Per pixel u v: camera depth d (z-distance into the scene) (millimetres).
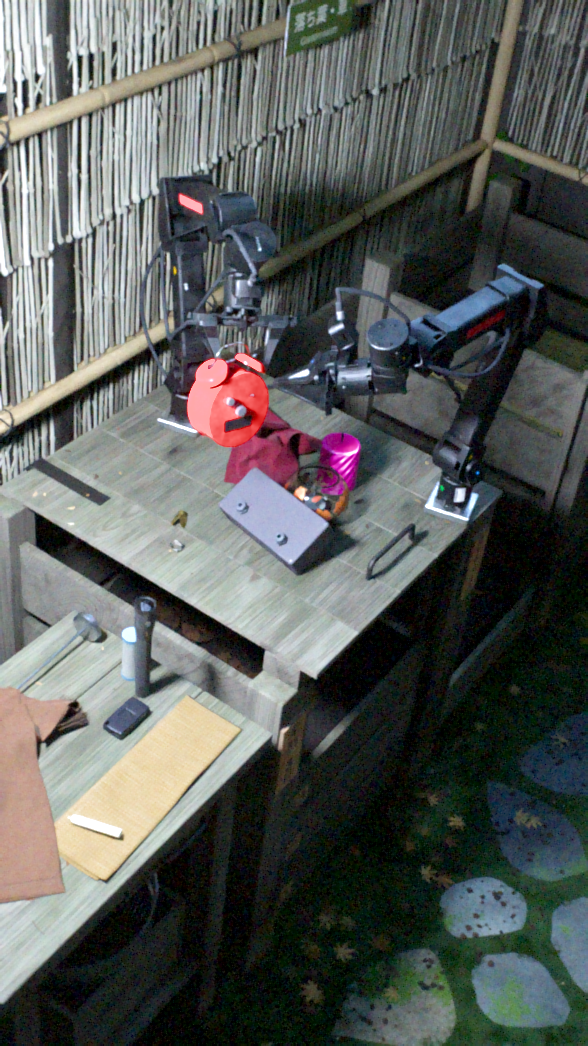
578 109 3408
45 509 2208
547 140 3503
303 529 2133
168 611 2707
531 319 2078
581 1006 2531
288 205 2888
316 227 3056
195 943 2274
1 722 1912
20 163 2127
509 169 3600
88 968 2009
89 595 2220
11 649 2418
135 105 2285
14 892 1717
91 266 2406
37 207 2195
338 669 2637
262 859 2265
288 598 2102
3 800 1822
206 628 2684
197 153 2526
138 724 1968
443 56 3182
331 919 2618
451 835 2811
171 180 2188
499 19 3347
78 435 2610
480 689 3161
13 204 2136
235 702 2118
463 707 3103
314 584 2135
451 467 2217
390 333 1872
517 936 2635
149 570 2118
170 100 2382
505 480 3189
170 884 2551
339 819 2665
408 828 2815
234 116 2551
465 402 2189
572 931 2660
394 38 2938
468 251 3584
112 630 2231
